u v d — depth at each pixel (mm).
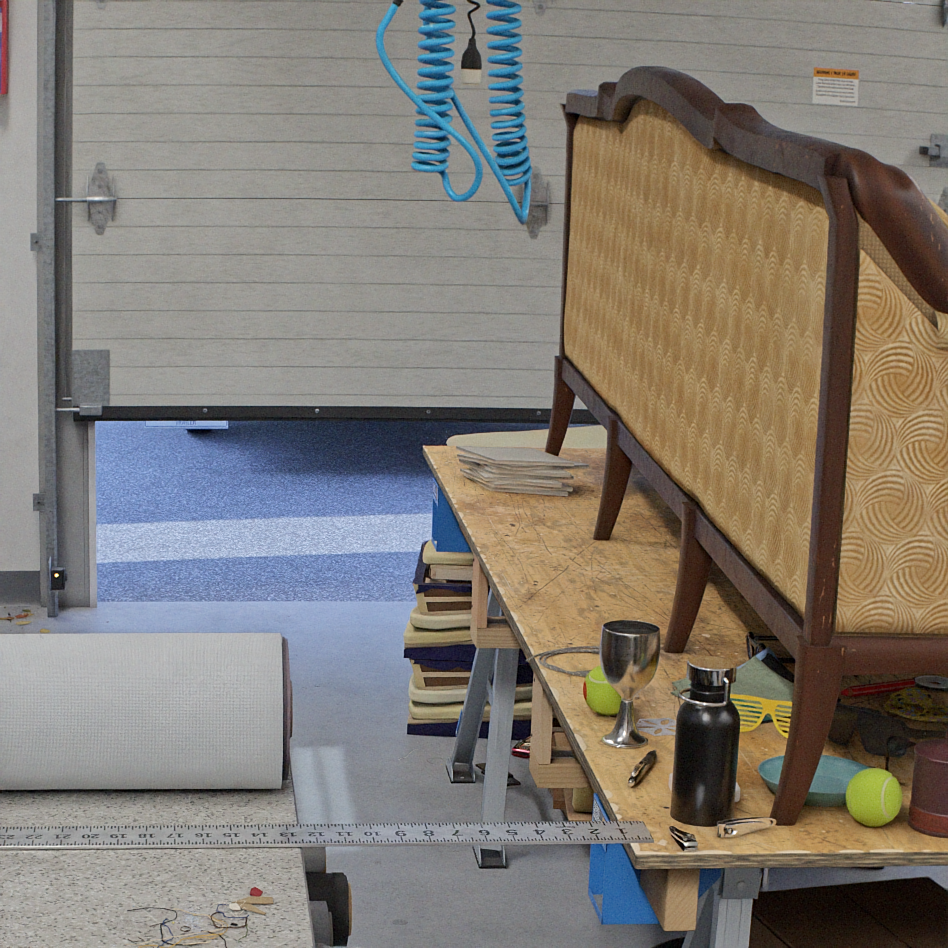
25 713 2091
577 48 5879
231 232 5982
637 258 3616
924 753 2560
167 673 2107
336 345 6103
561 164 5982
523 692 5230
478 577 4090
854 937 2987
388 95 5889
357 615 6309
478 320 6108
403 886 4387
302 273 6032
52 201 5852
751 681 3109
